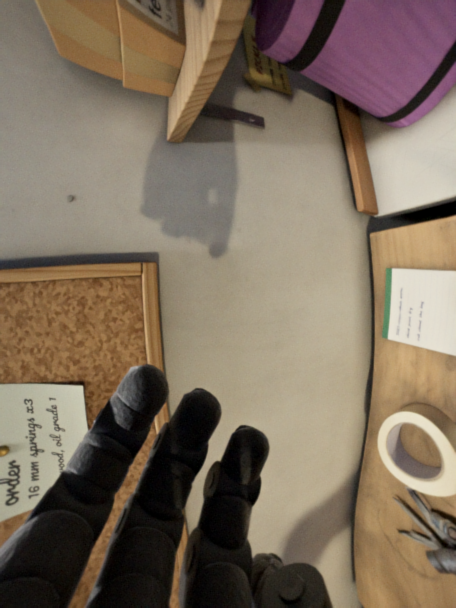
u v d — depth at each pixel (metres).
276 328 0.313
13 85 0.187
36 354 0.192
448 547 0.269
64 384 0.203
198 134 0.266
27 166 0.191
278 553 0.332
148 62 0.187
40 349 0.193
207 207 0.273
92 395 0.214
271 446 0.315
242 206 0.291
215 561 0.058
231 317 0.287
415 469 0.287
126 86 0.209
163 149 0.249
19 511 0.183
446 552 0.263
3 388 0.178
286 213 0.319
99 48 0.181
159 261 0.253
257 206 0.300
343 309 0.366
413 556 0.314
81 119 0.209
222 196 0.280
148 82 0.208
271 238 0.309
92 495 0.053
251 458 0.077
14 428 0.181
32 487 0.186
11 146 0.185
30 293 0.189
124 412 0.068
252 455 0.078
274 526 0.325
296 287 0.326
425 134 0.283
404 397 0.330
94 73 0.212
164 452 0.075
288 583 0.056
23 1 0.193
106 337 0.221
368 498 0.375
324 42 0.194
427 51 0.226
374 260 0.376
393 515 0.334
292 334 0.324
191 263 0.267
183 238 0.263
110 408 0.069
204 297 0.274
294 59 0.210
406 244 0.319
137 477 0.230
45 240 0.203
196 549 0.060
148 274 0.232
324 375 0.351
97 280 0.216
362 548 0.386
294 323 0.325
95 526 0.050
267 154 0.307
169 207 0.255
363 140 0.367
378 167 0.357
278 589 0.056
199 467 0.077
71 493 0.052
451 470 0.238
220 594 0.050
